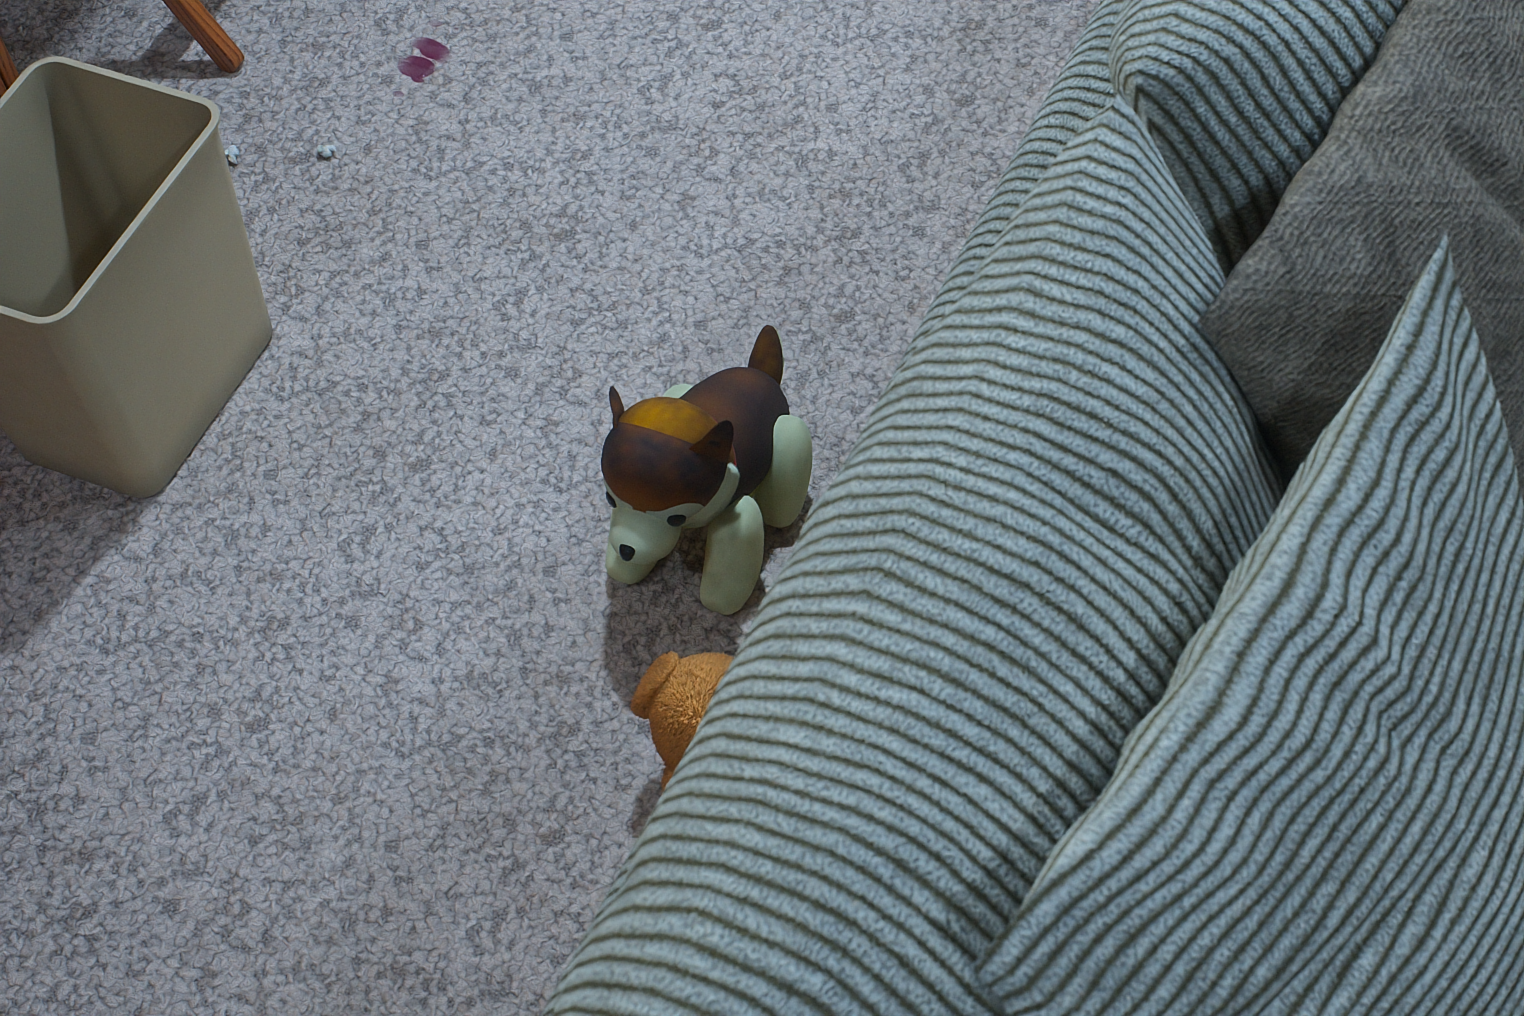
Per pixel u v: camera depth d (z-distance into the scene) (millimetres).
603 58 2897
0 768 2417
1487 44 1674
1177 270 1558
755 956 1293
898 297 2693
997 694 1385
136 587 2524
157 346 2493
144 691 2458
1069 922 1252
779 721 1371
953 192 2770
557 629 2481
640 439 2339
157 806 2389
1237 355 1548
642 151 2817
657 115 2846
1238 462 1559
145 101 2505
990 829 1360
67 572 2536
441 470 2589
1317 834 1344
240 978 2290
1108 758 1419
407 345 2679
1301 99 1684
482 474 2585
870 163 2797
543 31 2923
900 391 1513
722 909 1308
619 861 2341
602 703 2434
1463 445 1446
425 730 2424
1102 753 1416
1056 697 1403
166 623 2500
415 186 2800
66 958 2306
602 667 2456
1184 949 1292
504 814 2372
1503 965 1464
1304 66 1675
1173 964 1288
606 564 2485
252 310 2632
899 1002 1310
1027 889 1367
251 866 2351
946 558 1417
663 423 2346
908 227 2745
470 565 2525
